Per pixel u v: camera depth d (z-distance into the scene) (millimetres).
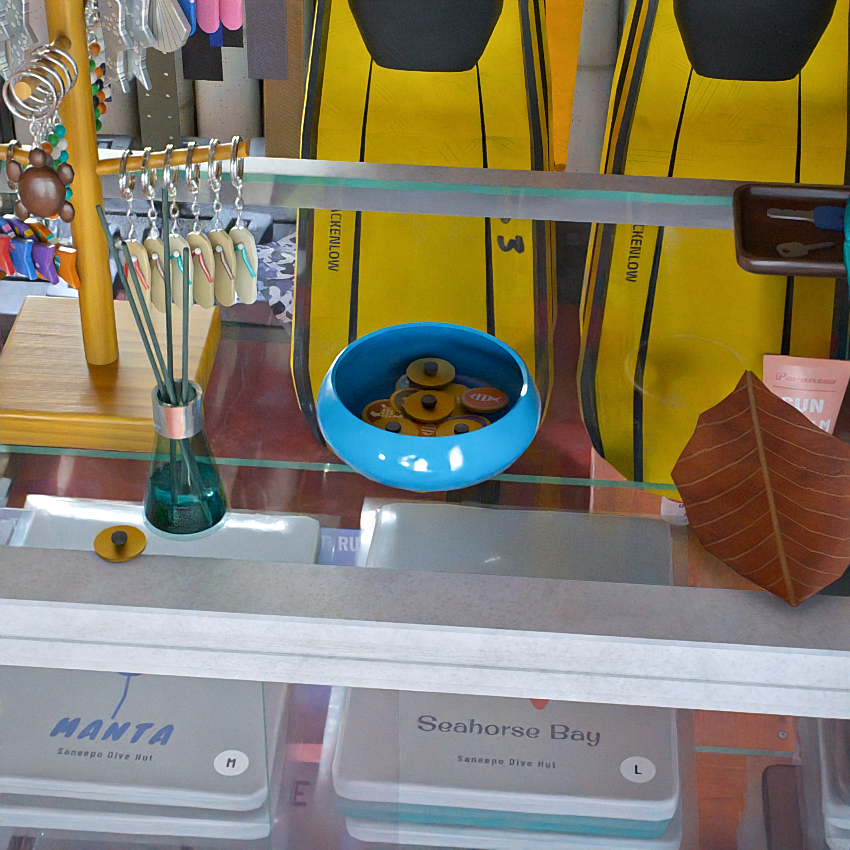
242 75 2867
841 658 954
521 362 1061
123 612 974
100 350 1086
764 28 1342
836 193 1264
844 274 1200
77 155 1015
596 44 2791
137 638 983
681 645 958
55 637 990
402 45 1375
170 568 995
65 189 953
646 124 1408
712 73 1373
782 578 990
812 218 1247
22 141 2963
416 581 989
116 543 1003
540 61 1464
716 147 1413
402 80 1402
